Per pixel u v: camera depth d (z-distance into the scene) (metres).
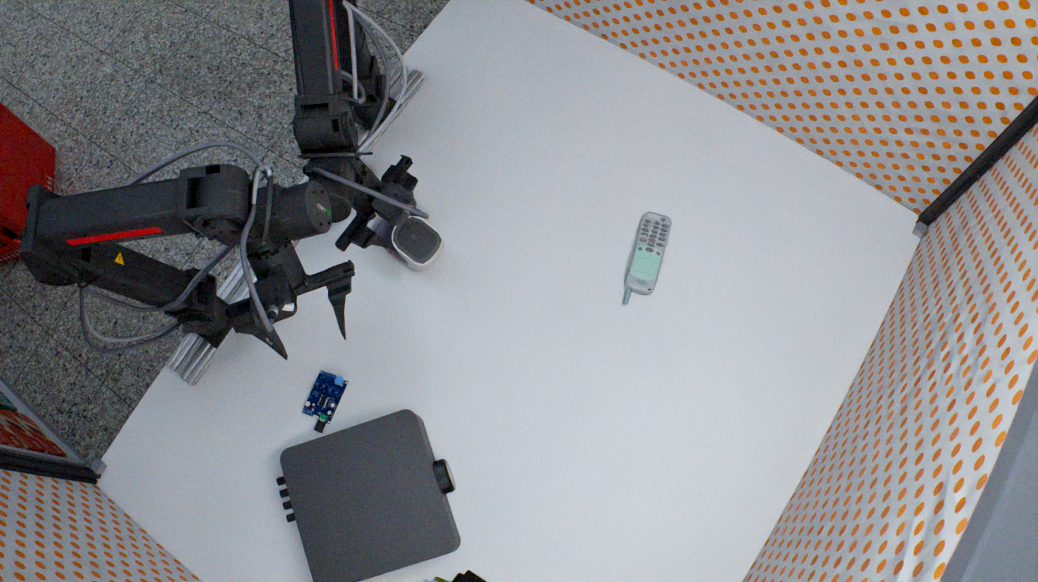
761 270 1.186
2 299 2.264
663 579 1.055
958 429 0.626
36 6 2.660
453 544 1.028
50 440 1.992
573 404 1.142
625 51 1.325
